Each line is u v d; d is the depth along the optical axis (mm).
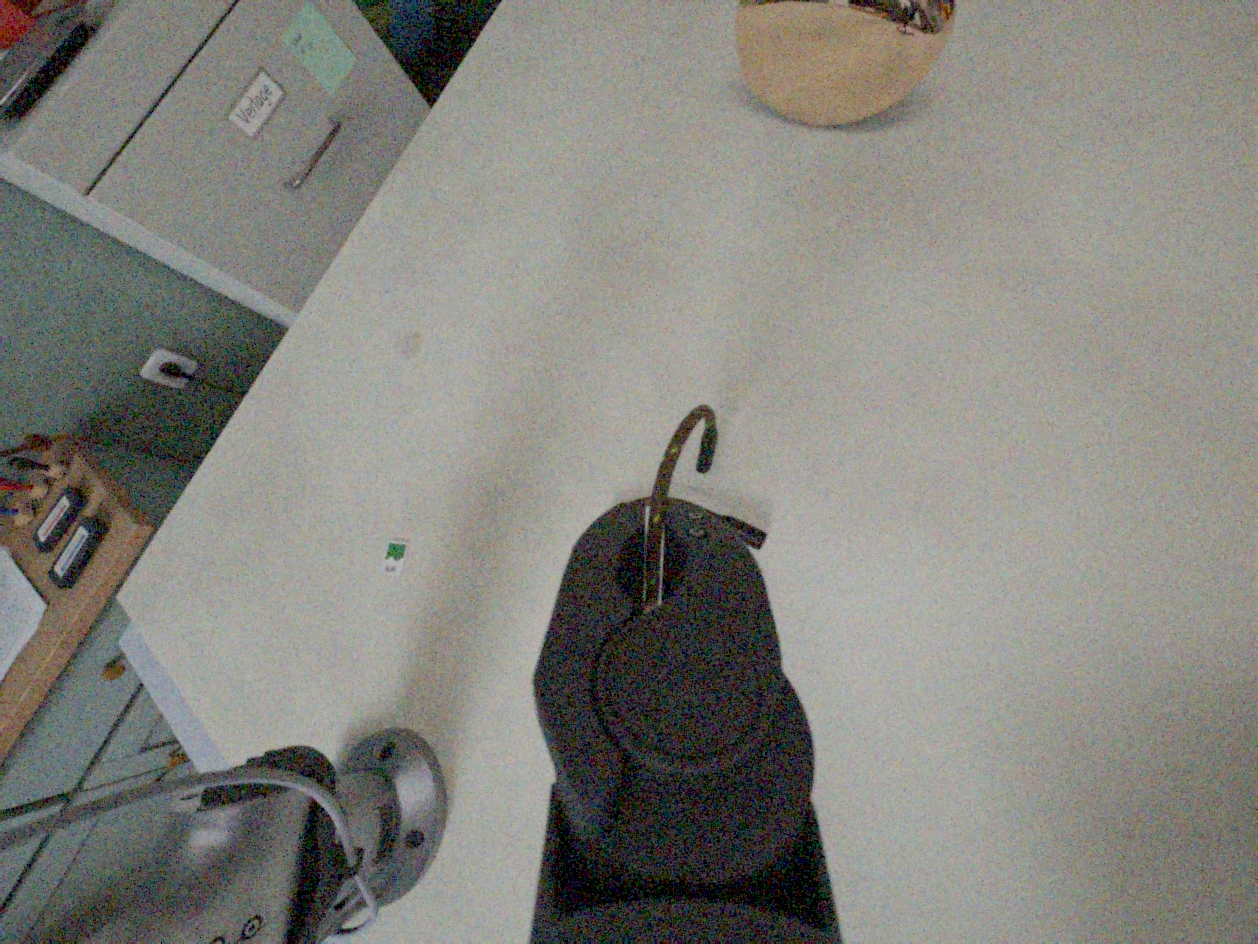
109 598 733
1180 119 284
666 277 383
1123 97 300
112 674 750
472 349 436
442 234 514
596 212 439
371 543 400
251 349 1177
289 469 472
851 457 286
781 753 96
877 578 259
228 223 600
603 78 505
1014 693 224
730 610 119
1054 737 214
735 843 81
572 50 545
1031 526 243
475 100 585
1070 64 321
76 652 721
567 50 549
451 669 333
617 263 408
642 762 84
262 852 214
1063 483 244
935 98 350
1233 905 181
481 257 477
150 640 460
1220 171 267
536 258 447
